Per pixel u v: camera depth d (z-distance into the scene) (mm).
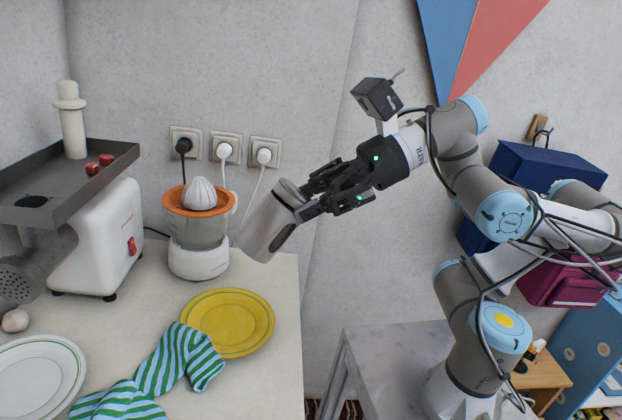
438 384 535
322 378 1370
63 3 670
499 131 913
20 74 583
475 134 466
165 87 771
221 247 771
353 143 906
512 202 370
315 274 1108
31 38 595
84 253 599
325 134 849
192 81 769
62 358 532
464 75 818
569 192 515
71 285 632
